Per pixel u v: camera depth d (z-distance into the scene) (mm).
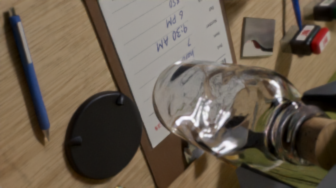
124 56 473
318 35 701
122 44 468
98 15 440
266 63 717
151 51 503
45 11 399
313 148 112
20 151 403
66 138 437
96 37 447
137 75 493
